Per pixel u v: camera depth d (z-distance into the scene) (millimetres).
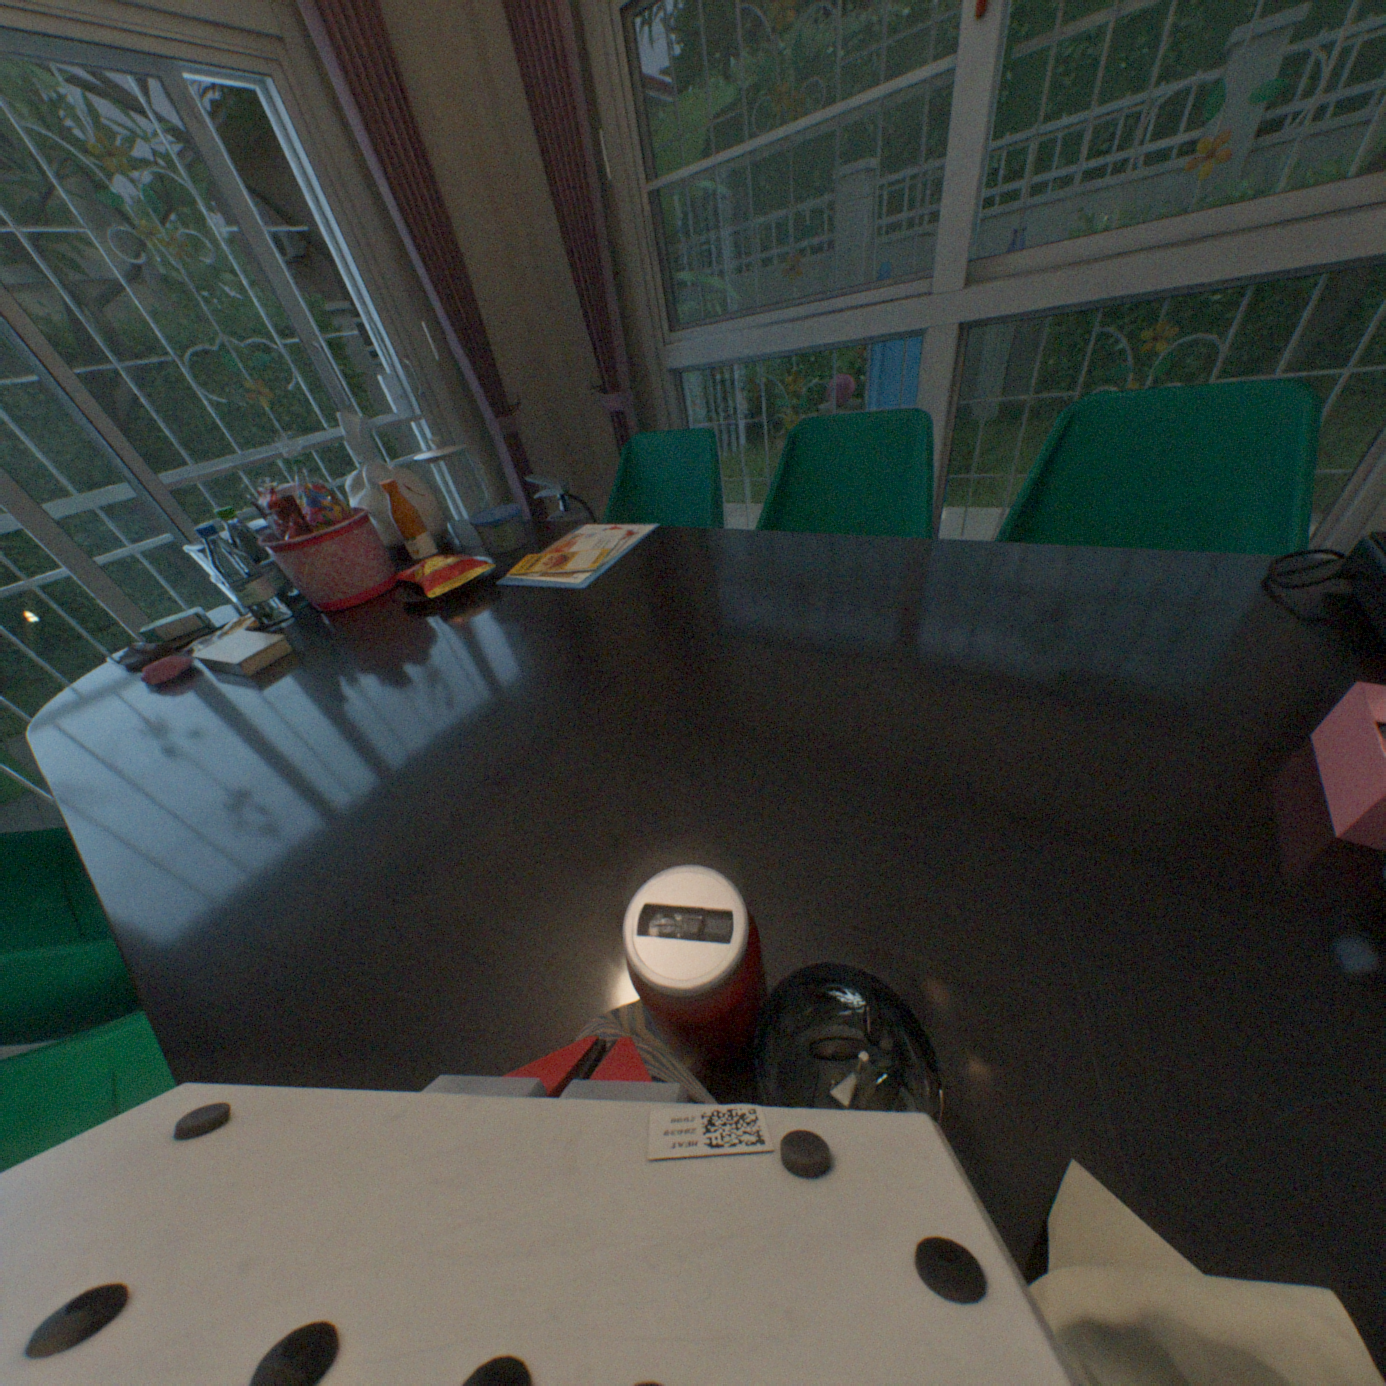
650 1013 237
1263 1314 170
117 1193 60
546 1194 56
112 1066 572
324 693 782
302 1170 62
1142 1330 179
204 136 1437
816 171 1522
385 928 423
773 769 489
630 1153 62
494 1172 60
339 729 689
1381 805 321
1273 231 1147
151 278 1381
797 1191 55
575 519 1809
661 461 1572
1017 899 351
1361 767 344
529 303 2244
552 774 540
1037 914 341
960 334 1591
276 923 447
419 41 1755
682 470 1541
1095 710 476
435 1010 361
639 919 240
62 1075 536
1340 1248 213
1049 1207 237
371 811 544
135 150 1312
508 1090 88
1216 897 330
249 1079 346
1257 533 915
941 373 1634
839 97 1404
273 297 1597
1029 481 1049
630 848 444
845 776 466
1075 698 493
